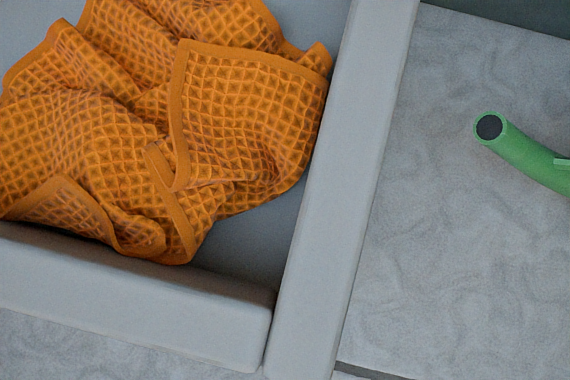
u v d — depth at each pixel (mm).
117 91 351
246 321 256
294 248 262
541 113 574
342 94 267
